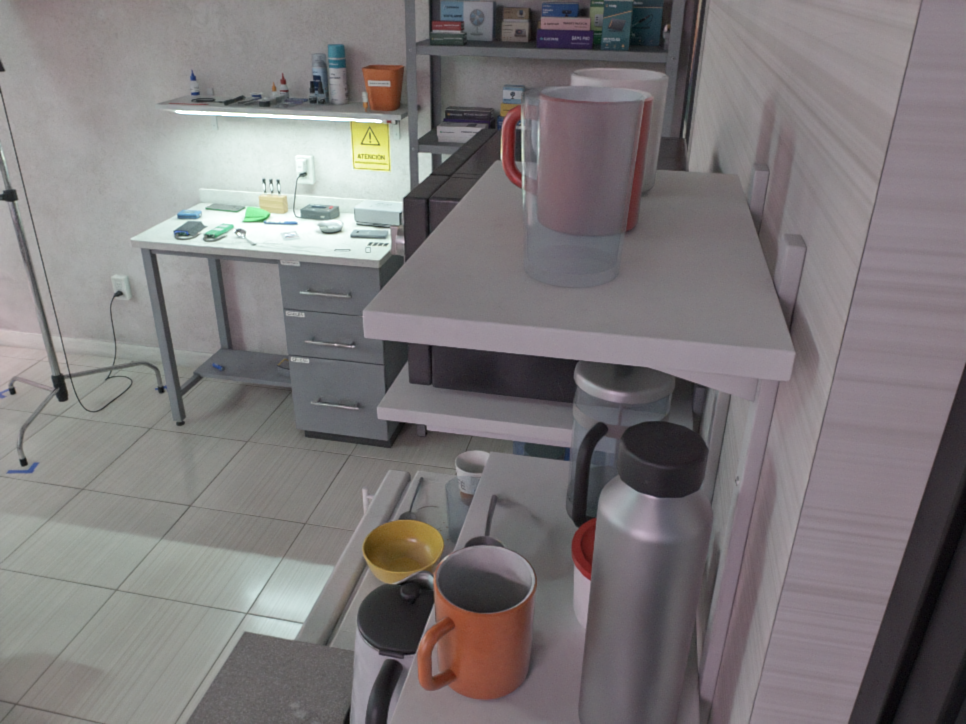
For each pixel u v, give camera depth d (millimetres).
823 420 393
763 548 508
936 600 384
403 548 1412
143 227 3627
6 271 3907
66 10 3245
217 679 1107
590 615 562
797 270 478
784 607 448
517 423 962
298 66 3146
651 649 533
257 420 3471
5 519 2837
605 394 748
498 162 793
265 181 3292
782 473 474
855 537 418
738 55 1007
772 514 491
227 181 3434
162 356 3271
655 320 445
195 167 3437
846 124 407
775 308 463
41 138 3534
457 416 976
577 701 636
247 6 3083
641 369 771
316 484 3051
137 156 3473
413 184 2875
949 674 358
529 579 636
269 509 2909
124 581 2564
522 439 985
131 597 2498
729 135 1018
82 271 3809
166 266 3694
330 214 3213
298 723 1044
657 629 525
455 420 978
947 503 367
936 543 374
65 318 3958
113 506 2913
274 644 1165
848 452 397
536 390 981
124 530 2791
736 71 1012
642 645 532
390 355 3104
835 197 414
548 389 977
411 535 1417
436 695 640
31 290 3211
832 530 419
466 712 625
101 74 3338
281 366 3582
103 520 2840
